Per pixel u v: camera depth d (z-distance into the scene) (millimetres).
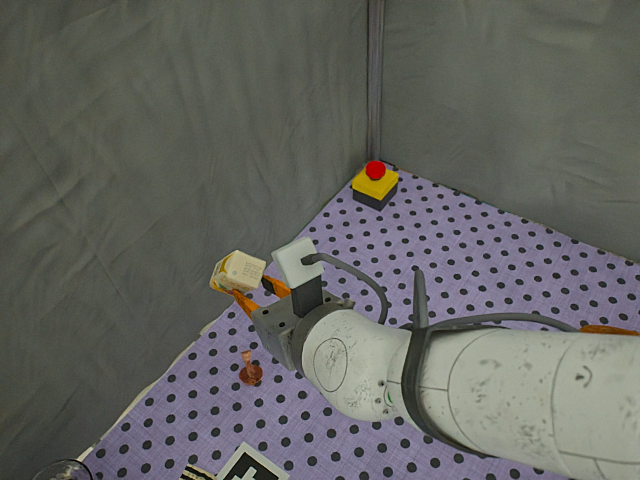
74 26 497
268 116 804
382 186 1031
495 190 1024
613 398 242
